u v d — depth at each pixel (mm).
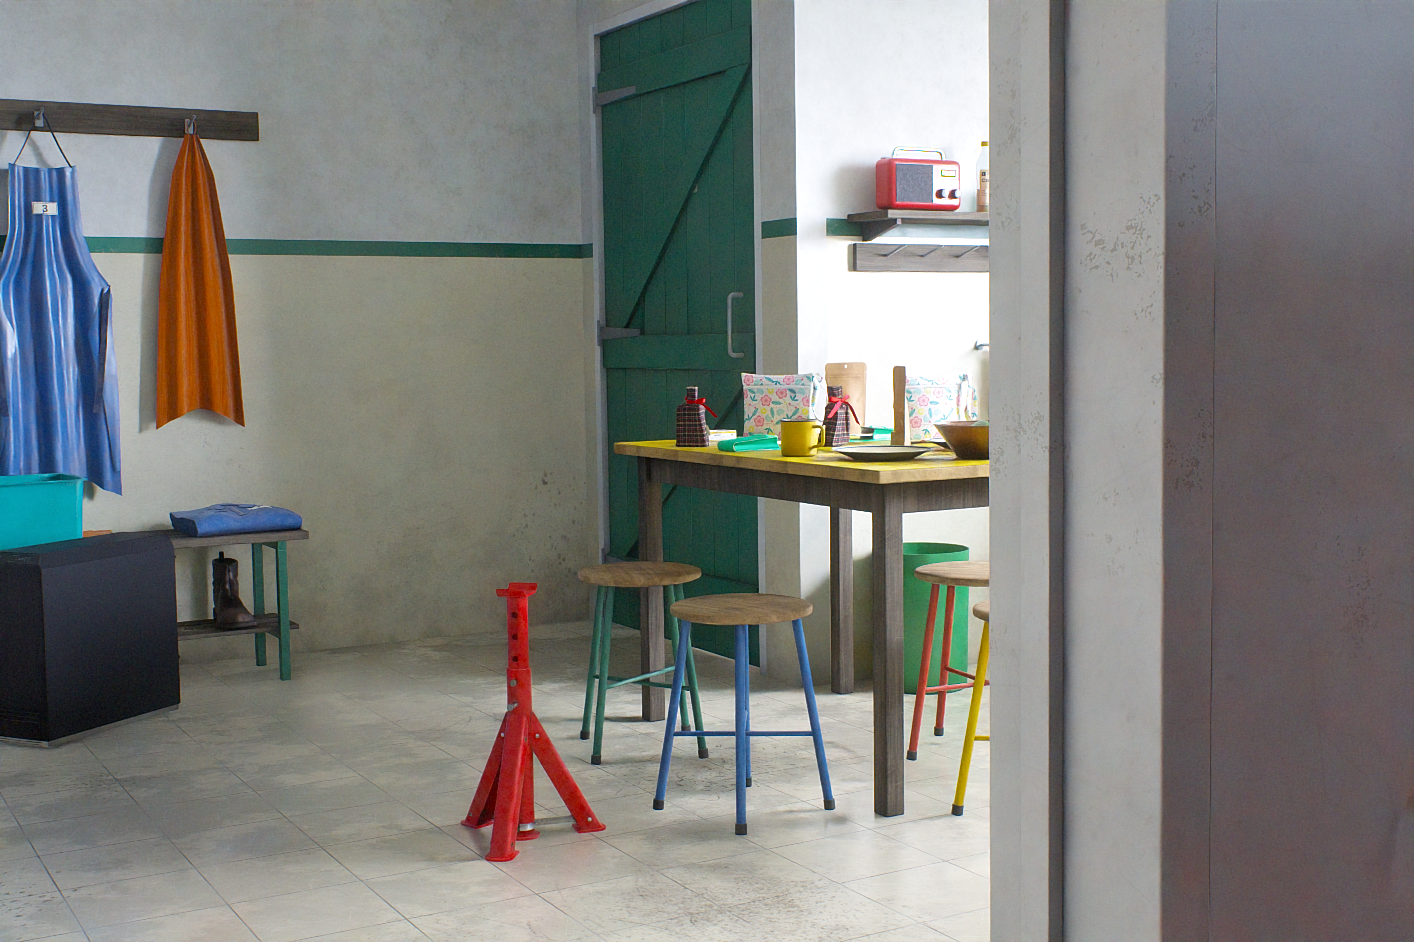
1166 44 921
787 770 3947
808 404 4374
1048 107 987
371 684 5008
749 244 5035
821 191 4803
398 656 5447
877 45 4870
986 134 5088
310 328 5506
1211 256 947
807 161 4774
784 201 4818
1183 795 962
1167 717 952
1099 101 967
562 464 5990
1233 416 965
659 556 4446
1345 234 1003
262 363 5434
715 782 3850
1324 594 1013
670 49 5390
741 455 3918
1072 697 1013
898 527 3516
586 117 5890
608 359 5843
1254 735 989
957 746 4153
